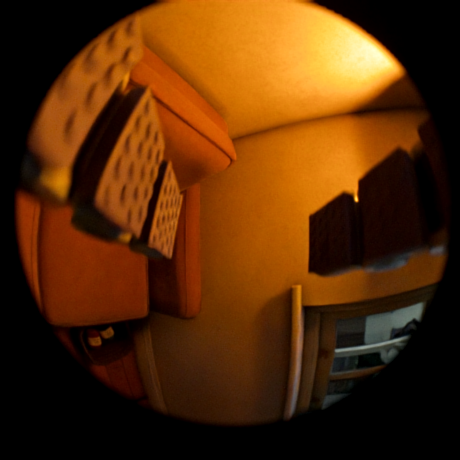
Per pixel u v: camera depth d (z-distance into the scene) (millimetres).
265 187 778
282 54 442
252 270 734
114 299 550
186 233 720
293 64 476
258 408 558
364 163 616
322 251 61
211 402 655
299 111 697
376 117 610
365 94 545
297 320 579
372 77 454
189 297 666
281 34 372
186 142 446
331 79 513
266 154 805
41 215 378
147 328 906
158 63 383
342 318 635
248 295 719
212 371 702
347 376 532
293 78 534
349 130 660
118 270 594
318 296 606
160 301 696
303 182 713
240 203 814
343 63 434
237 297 736
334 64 447
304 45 399
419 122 506
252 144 844
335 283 590
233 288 752
